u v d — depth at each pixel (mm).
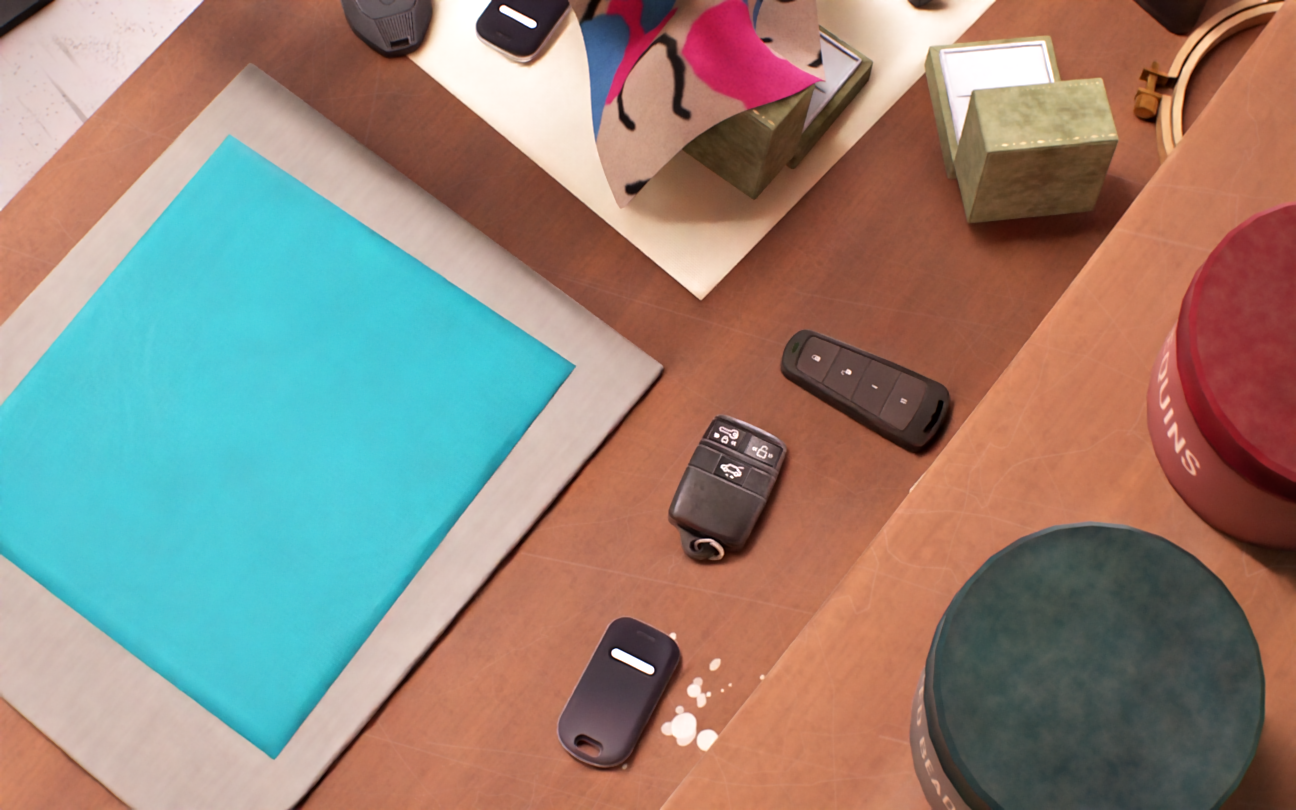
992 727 499
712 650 991
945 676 502
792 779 549
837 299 1049
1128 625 508
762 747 551
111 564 989
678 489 1003
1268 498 541
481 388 1022
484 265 1044
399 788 966
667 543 1007
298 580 989
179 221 1046
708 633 993
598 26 1068
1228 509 558
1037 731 499
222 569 990
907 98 1087
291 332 1029
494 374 1025
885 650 560
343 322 1031
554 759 972
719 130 1013
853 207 1066
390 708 978
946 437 1028
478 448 1013
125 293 1033
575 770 971
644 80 1008
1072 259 1060
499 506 1004
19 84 1169
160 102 1075
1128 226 602
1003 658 505
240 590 987
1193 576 512
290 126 1065
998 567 511
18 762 964
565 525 1008
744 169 1025
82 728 964
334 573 991
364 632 982
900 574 567
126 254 1040
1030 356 588
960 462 578
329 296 1036
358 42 1088
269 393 1019
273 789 958
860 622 563
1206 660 506
